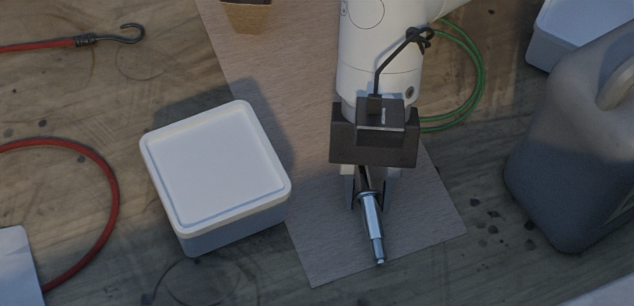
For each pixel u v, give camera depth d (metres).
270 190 0.794
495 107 0.933
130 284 0.807
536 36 0.919
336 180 0.876
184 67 0.941
